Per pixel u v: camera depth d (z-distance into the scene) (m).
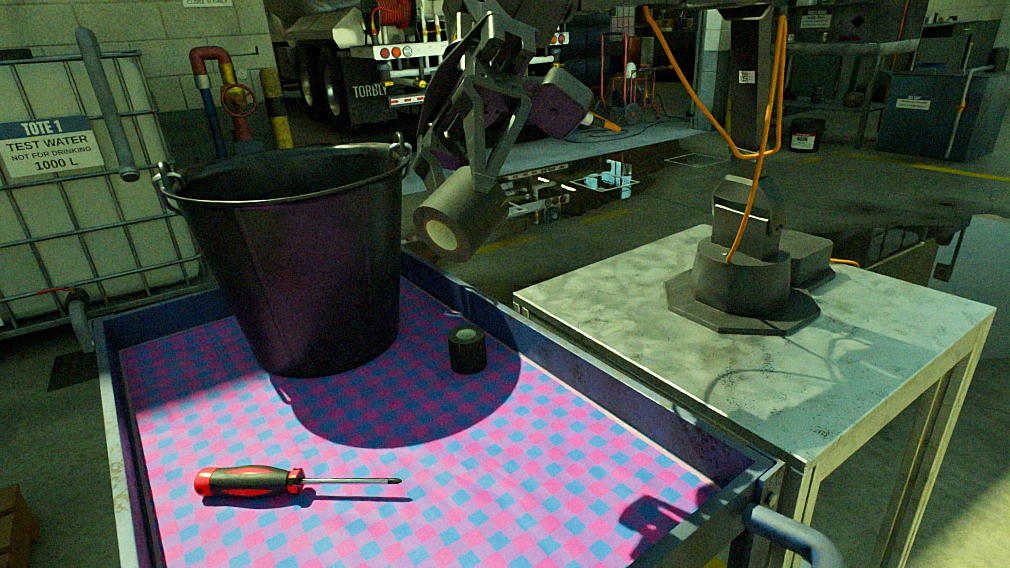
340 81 6.618
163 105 3.336
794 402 0.607
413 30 5.740
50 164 2.164
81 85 2.159
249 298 0.686
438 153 0.449
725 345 0.716
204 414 0.693
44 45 2.977
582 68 8.870
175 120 3.392
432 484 0.566
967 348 0.751
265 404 0.705
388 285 0.764
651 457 0.584
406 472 0.584
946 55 8.019
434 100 0.450
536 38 0.397
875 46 4.559
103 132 2.243
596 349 0.748
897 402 0.642
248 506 0.553
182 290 2.564
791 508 0.557
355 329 0.738
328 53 6.718
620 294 0.863
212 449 0.633
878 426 0.629
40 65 2.100
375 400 0.700
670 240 1.056
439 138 0.454
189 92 3.382
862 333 0.725
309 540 0.512
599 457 0.588
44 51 2.984
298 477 0.555
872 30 5.083
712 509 0.455
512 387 0.709
